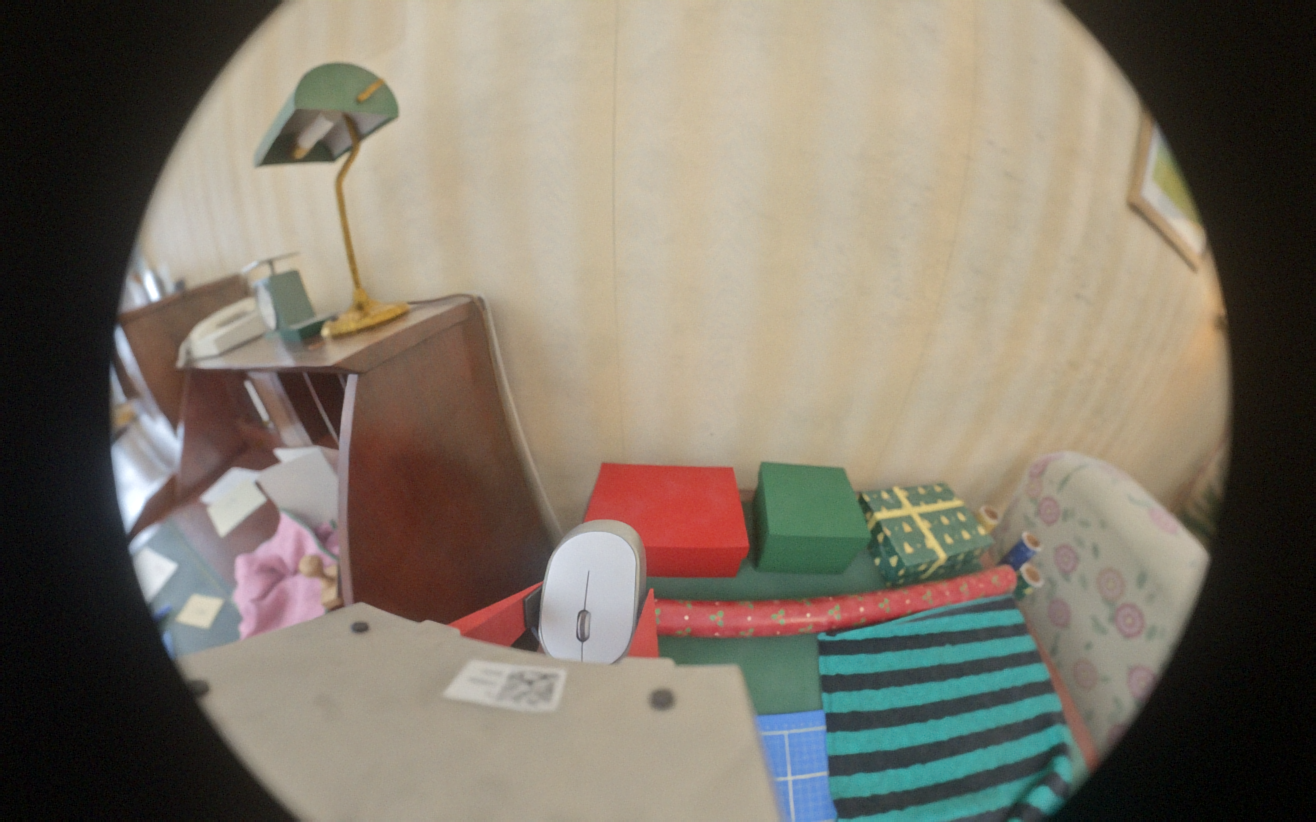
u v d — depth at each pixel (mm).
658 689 58
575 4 230
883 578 391
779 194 360
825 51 247
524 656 70
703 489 456
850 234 375
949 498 451
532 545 650
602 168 357
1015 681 203
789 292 428
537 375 528
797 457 580
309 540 255
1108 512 252
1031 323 388
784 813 156
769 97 293
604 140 337
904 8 187
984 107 235
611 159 350
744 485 625
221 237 354
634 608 152
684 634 320
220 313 289
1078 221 273
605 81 293
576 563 169
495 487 509
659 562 393
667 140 335
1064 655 259
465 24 230
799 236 386
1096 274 306
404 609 272
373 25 198
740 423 549
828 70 261
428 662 56
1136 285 283
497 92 294
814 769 190
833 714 236
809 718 239
